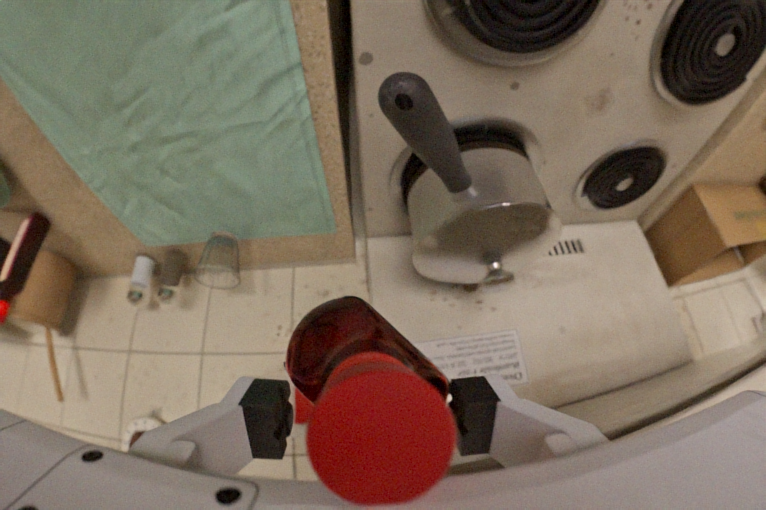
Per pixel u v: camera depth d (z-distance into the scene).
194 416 0.060
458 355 0.429
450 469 0.115
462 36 0.247
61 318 0.406
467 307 0.467
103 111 0.235
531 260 0.368
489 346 0.437
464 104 0.319
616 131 0.361
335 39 0.364
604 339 0.443
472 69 0.283
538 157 0.389
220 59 0.227
